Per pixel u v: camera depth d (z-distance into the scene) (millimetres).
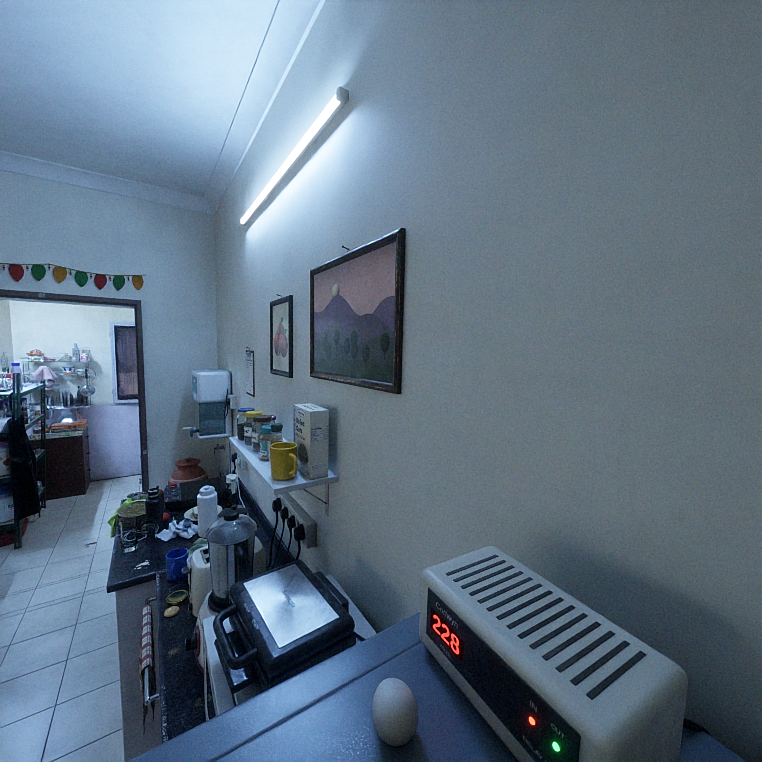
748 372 330
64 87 1524
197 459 2629
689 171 361
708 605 360
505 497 563
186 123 1753
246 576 954
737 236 333
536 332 508
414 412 749
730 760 301
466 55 599
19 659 1965
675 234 372
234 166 2027
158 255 2568
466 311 618
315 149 1125
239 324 2131
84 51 1334
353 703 343
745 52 325
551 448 495
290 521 1291
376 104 829
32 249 2204
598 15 426
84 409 4397
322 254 1108
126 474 4702
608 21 418
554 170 478
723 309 343
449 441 664
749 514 333
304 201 1216
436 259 677
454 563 411
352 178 935
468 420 623
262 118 1572
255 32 1237
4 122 1777
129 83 1492
